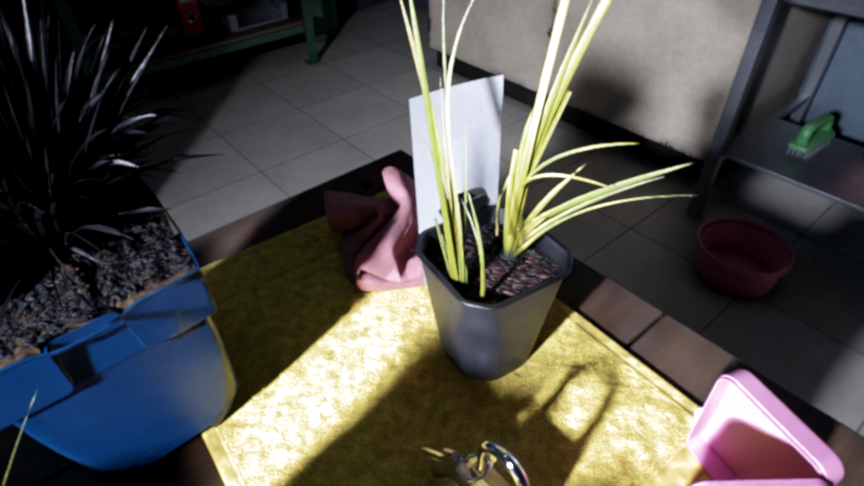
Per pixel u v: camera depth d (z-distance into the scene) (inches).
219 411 14.63
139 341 11.68
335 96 81.39
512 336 14.63
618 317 18.10
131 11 87.20
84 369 11.21
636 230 55.86
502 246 15.47
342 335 17.47
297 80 86.10
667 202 59.48
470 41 79.26
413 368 16.43
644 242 54.38
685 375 16.29
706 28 53.31
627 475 13.78
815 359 43.09
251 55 94.55
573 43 10.87
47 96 10.03
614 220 57.20
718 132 51.49
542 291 13.88
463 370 15.97
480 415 15.16
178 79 87.20
